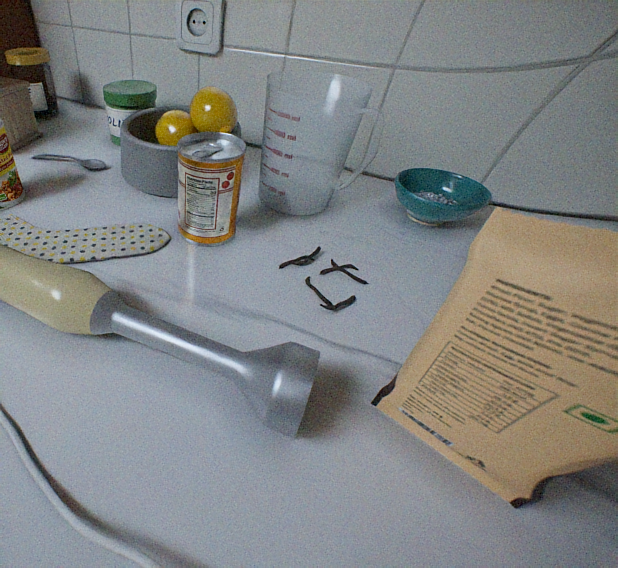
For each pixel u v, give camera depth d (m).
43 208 0.496
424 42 0.463
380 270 0.404
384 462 0.253
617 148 0.449
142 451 0.257
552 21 0.423
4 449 0.257
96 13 0.694
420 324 0.346
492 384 0.194
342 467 0.250
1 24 0.737
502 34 0.435
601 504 0.253
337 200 0.517
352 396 0.290
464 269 0.188
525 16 0.426
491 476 0.234
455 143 0.498
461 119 0.482
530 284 0.168
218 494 0.237
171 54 0.655
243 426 0.271
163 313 0.354
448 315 0.196
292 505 0.233
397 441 0.264
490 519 0.236
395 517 0.230
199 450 0.258
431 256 0.423
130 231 0.444
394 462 0.253
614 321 0.159
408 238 0.450
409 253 0.427
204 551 0.215
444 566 0.219
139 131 0.588
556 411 0.183
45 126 0.727
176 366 0.309
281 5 0.522
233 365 0.265
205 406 0.282
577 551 0.235
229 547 0.216
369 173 0.579
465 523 0.233
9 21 0.747
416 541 0.224
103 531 0.222
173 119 0.532
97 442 0.261
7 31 0.750
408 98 0.499
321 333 0.337
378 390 0.294
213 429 0.269
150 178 0.510
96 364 0.310
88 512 0.229
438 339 0.204
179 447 0.259
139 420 0.274
